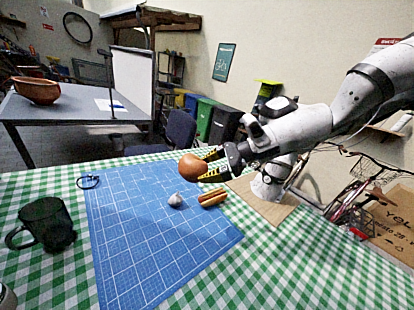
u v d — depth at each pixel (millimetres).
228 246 495
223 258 461
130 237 449
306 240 595
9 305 260
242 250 497
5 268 333
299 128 310
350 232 1016
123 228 468
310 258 529
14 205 455
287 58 2379
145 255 417
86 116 1516
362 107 353
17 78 1384
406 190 1637
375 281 510
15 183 520
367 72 319
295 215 709
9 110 1262
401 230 1730
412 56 287
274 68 2551
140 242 443
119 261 391
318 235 633
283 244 554
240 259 470
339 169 2206
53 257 369
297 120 314
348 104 365
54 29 3884
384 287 499
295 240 583
